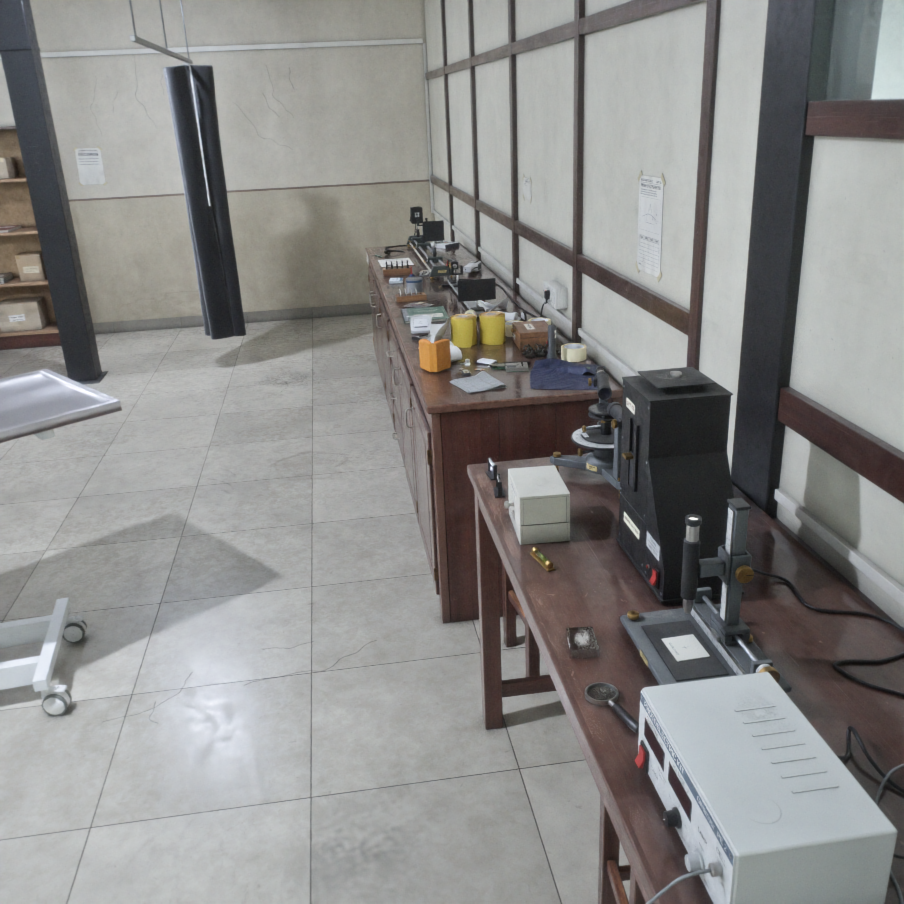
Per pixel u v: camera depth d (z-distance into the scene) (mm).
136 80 7394
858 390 1747
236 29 7366
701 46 2301
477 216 5801
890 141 1579
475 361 3473
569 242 3720
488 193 5419
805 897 1039
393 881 2210
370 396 5959
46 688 2824
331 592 3552
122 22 7229
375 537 3992
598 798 2443
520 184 4530
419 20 7540
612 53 2979
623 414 1880
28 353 7500
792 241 1894
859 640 1610
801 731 1188
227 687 2991
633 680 1528
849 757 1330
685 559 1482
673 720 1221
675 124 2513
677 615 1659
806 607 1720
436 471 3076
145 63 7359
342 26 7472
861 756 1331
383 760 2623
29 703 2956
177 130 6071
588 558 1942
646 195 2783
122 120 7486
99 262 7864
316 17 7419
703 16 2273
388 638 3226
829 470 1879
